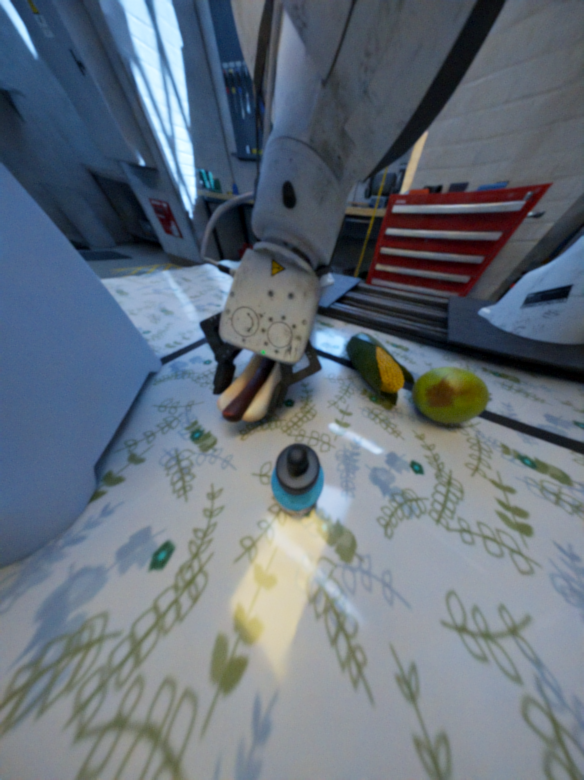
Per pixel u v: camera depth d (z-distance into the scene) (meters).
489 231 0.993
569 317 0.321
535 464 0.217
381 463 0.205
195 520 0.162
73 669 0.122
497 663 0.128
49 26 1.869
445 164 1.216
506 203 0.907
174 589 0.137
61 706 0.116
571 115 1.023
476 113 1.104
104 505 0.169
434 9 0.095
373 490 0.185
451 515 0.175
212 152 2.517
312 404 0.260
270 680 0.117
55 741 0.112
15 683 0.121
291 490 0.123
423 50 0.101
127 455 0.199
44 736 0.113
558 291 0.320
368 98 0.115
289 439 0.219
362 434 0.229
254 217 0.164
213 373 0.296
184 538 0.154
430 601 0.139
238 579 0.140
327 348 0.366
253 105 2.250
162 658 0.121
